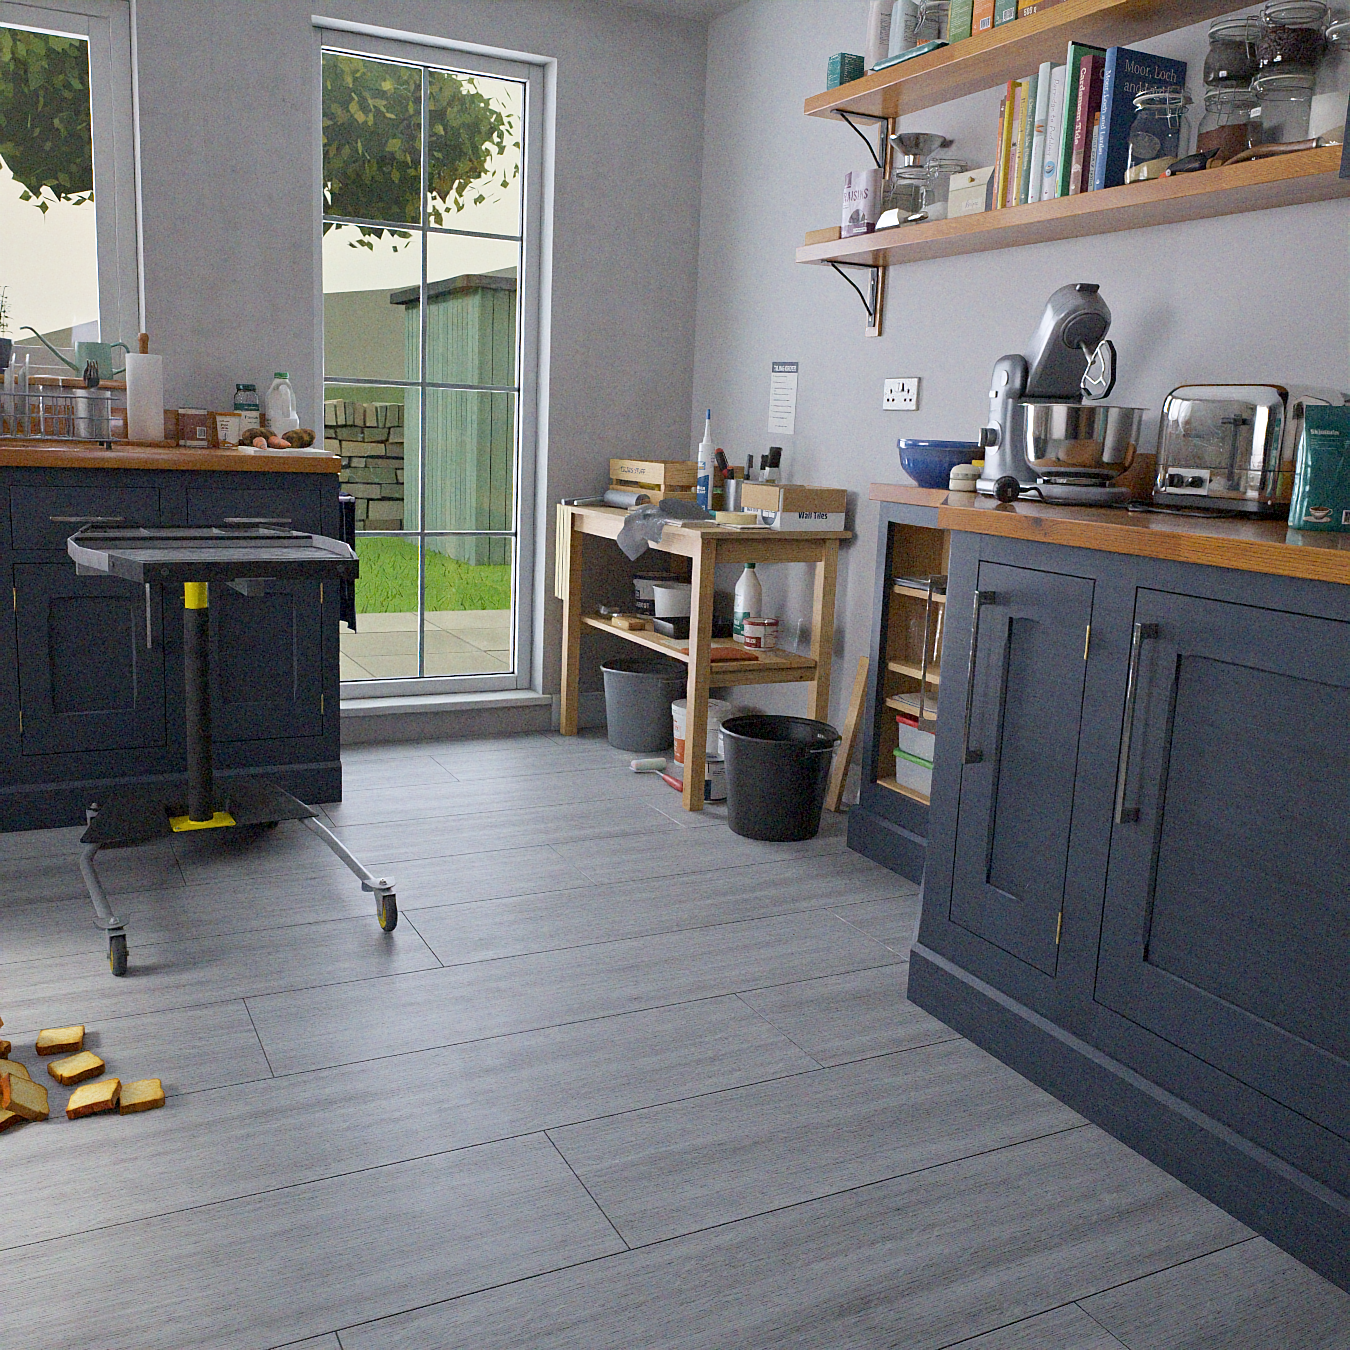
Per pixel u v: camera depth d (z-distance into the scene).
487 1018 2.248
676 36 4.146
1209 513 2.329
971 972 2.256
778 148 3.845
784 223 3.834
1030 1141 1.928
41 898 2.702
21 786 3.107
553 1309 1.519
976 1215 1.738
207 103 3.571
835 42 3.562
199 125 3.572
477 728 4.257
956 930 2.293
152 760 3.242
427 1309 1.510
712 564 3.404
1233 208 2.380
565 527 4.151
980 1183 1.814
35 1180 1.727
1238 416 2.169
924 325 3.271
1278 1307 1.578
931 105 3.196
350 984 2.359
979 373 3.094
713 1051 2.164
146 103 3.504
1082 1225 1.726
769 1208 1.734
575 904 2.797
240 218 3.660
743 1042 2.200
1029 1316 1.543
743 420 4.098
